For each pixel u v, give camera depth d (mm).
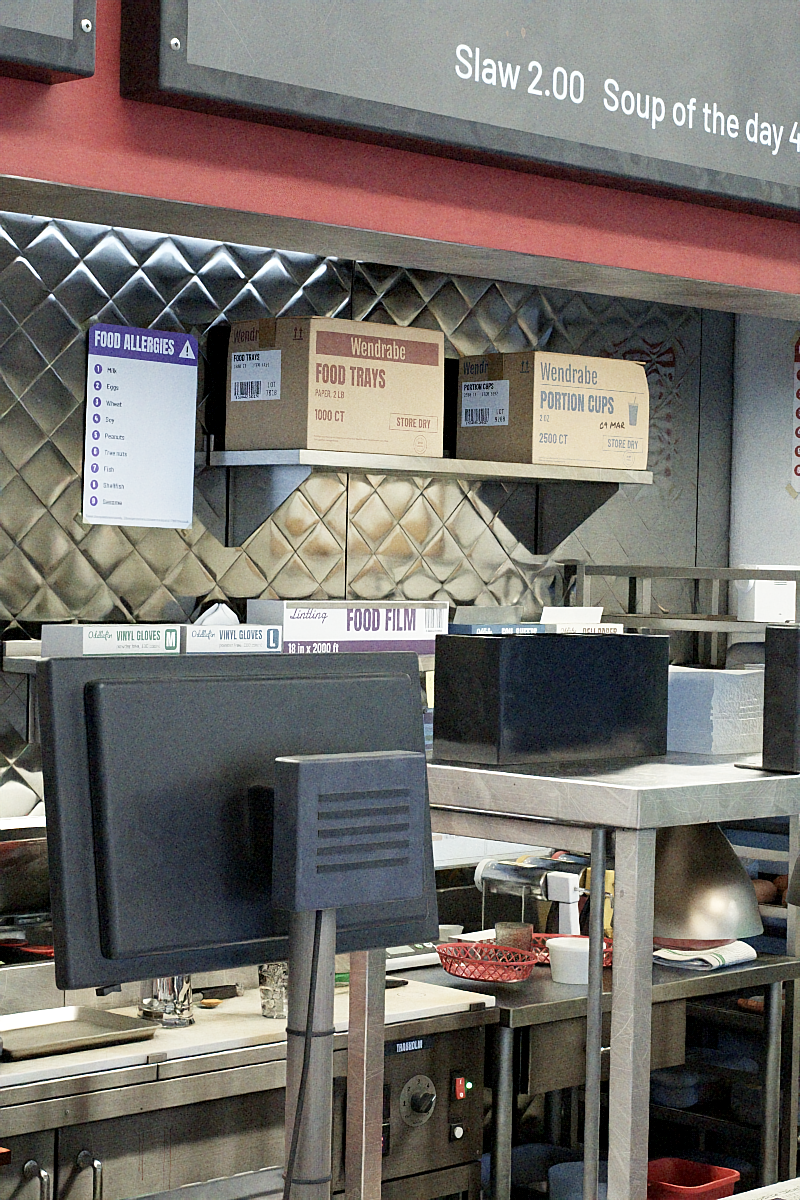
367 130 1679
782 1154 5458
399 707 2154
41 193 1581
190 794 1979
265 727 2043
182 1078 4118
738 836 6321
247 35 1595
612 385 5573
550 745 2548
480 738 2514
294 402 4946
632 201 1936
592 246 1904
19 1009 4311
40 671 1929
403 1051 4534
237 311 5154
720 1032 6358
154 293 4999
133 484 4968
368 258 1887
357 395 5017
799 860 2911
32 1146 3934
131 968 1943
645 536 6108
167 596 5044
